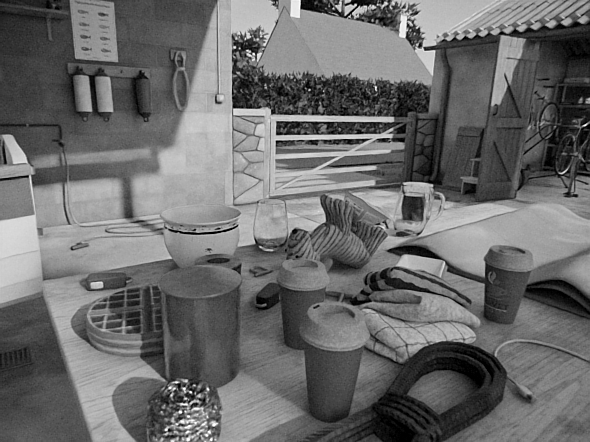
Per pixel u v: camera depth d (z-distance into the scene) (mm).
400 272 668
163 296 508
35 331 2115
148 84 4001
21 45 3482
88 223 4074
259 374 561
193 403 416
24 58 3513
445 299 656
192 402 415
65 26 3623
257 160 5018
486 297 724
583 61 8342
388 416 476
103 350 596
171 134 4358
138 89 3979
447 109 6537
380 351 605
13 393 1659
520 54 5218
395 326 617
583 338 673
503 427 476
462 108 6329
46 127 3717
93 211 4101
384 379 557
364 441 451
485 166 5450
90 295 780
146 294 711
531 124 7781
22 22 3450
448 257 970
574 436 465
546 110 8551
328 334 438
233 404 502
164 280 528
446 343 593
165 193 4466
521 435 465
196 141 4527
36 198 3801
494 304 710
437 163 6731
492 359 563
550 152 9055
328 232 867
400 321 643
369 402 512
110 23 3806
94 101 3884
